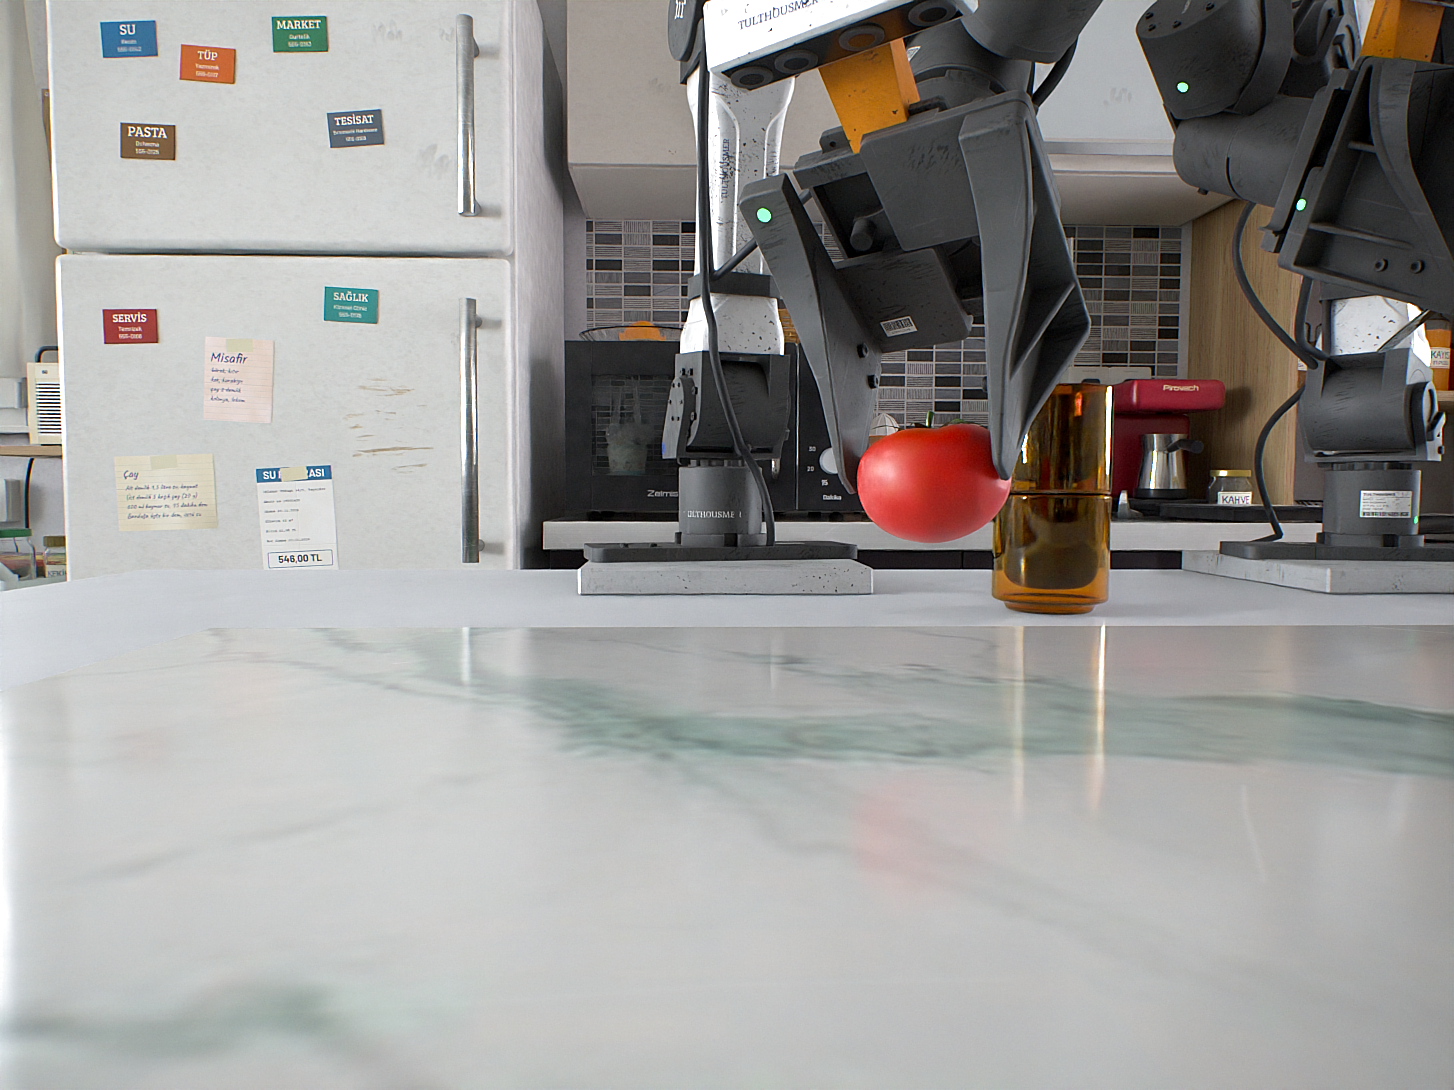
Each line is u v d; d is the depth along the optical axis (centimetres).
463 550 128.3
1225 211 187.0
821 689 33.9
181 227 130.2
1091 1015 13.0
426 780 23.2
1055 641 44.7
